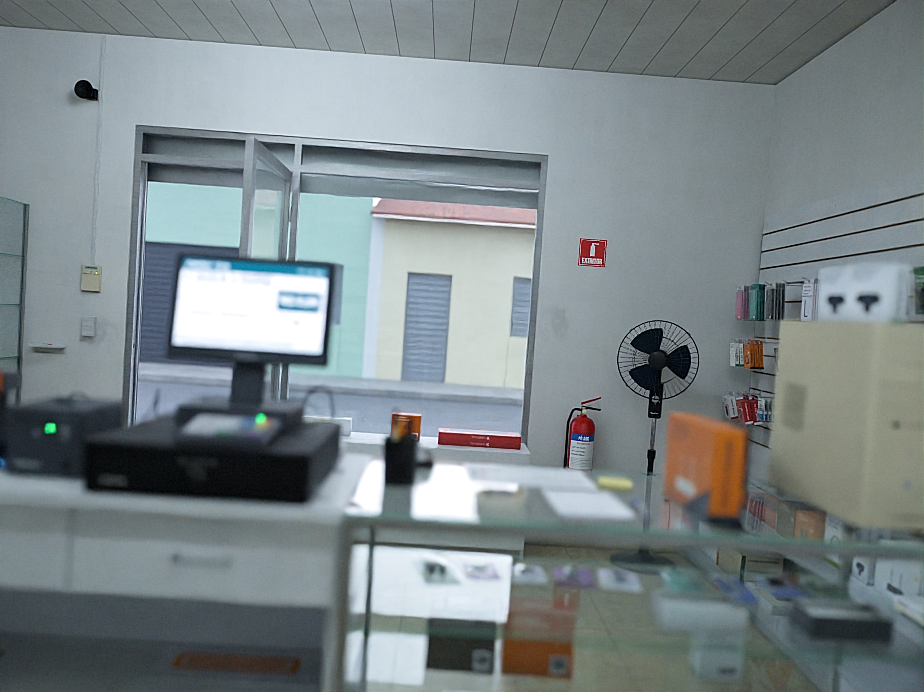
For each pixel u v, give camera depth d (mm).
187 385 12836
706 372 4524
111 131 4396
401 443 1608
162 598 1921
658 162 4465
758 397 4129
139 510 1387
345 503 1449
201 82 4394
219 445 1415
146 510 1387
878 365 1476
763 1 3361
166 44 4381
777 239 4249
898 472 1487
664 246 4487
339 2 3691
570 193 4463
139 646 1888
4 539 1405
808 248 3874
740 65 4174
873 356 1481
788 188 4194
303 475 1389
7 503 1402
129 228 4422
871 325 1492
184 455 1383
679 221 4482
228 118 4406
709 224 4486
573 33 3880
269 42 4323
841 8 3378
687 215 4481
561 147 4450
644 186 4469
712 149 4468
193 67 4389
